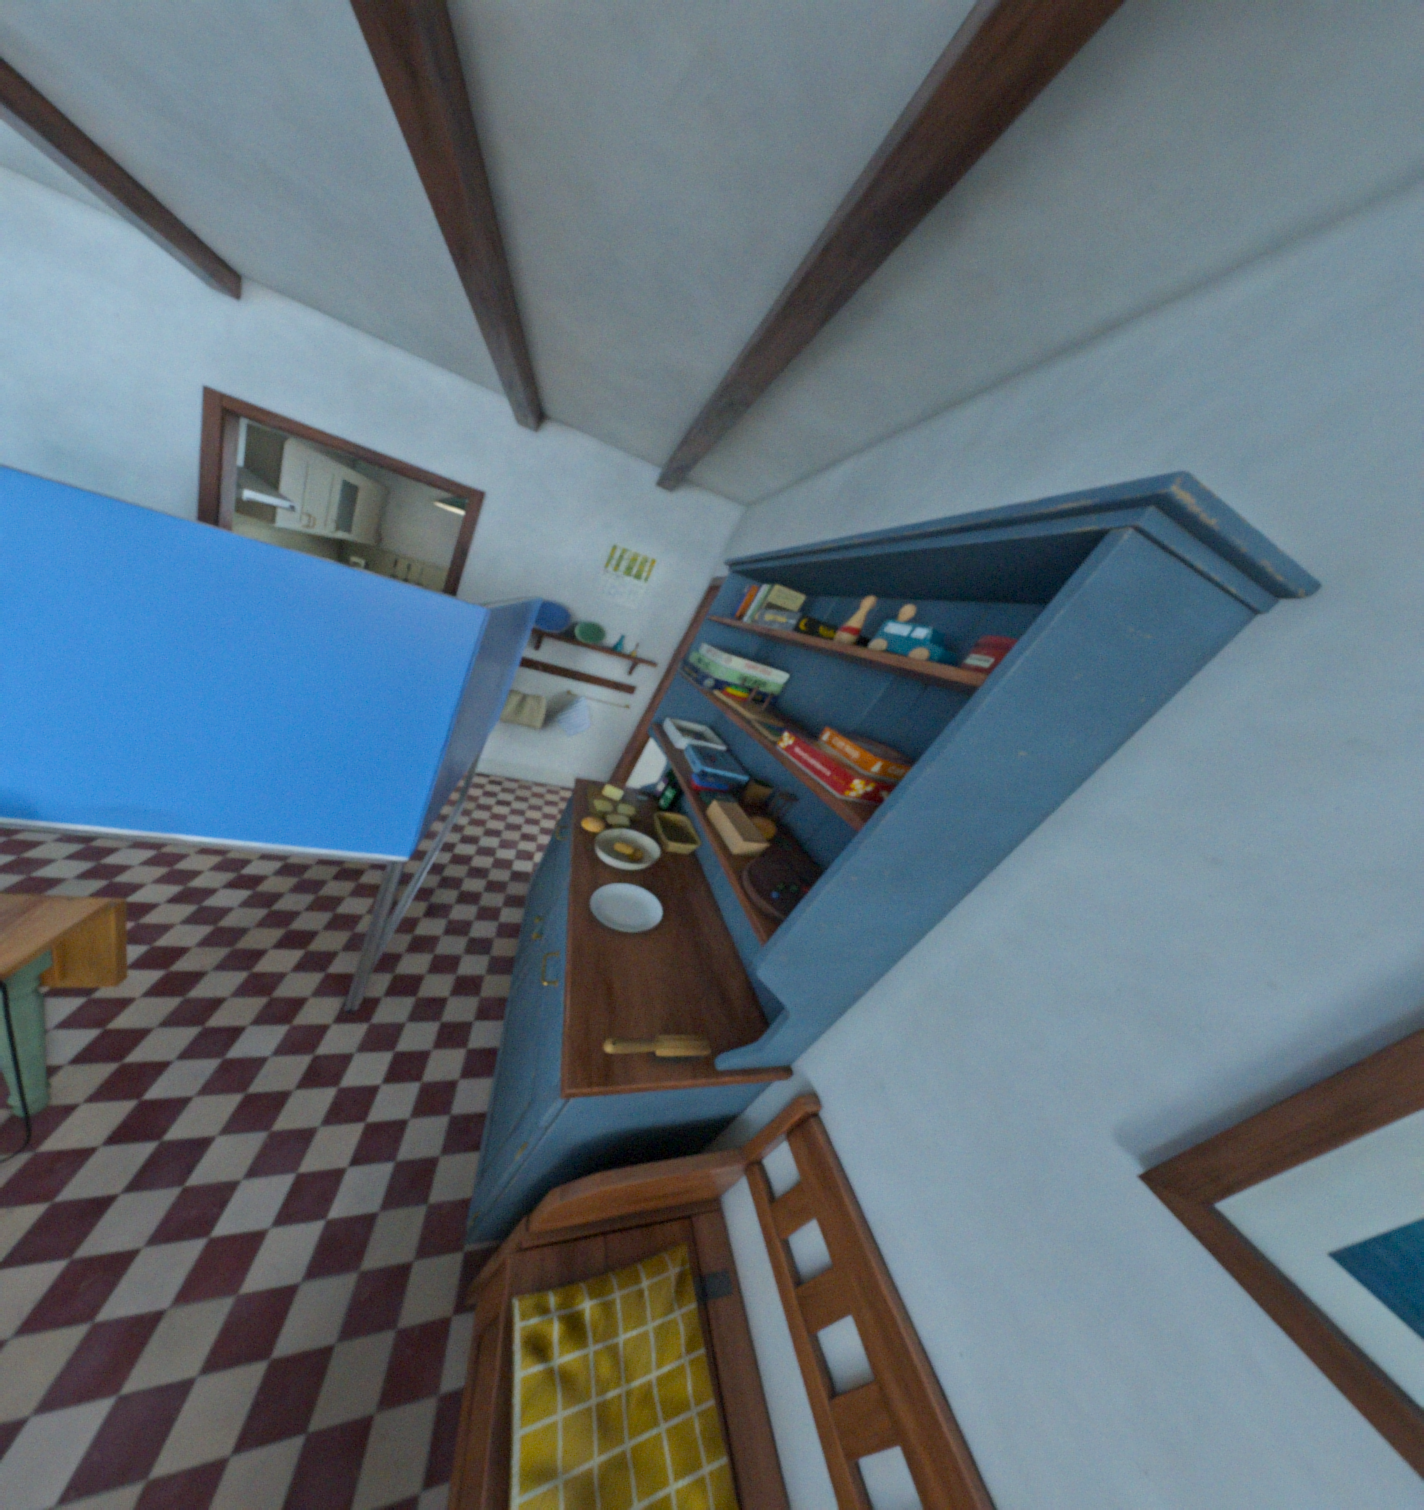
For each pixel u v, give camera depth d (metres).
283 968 1.452
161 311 1.810
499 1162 0.922
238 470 2.903
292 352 1.946
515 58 0.707
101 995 1.228
